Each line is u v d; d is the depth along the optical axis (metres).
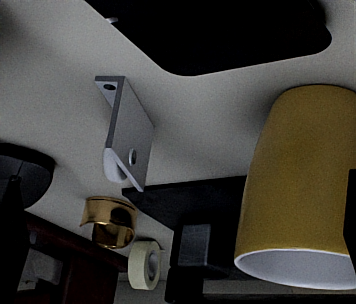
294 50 0.362
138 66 0.431
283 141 0.401
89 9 0.380
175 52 0.380
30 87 0.479
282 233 0.373
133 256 0.777
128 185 0.638
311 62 0.398
